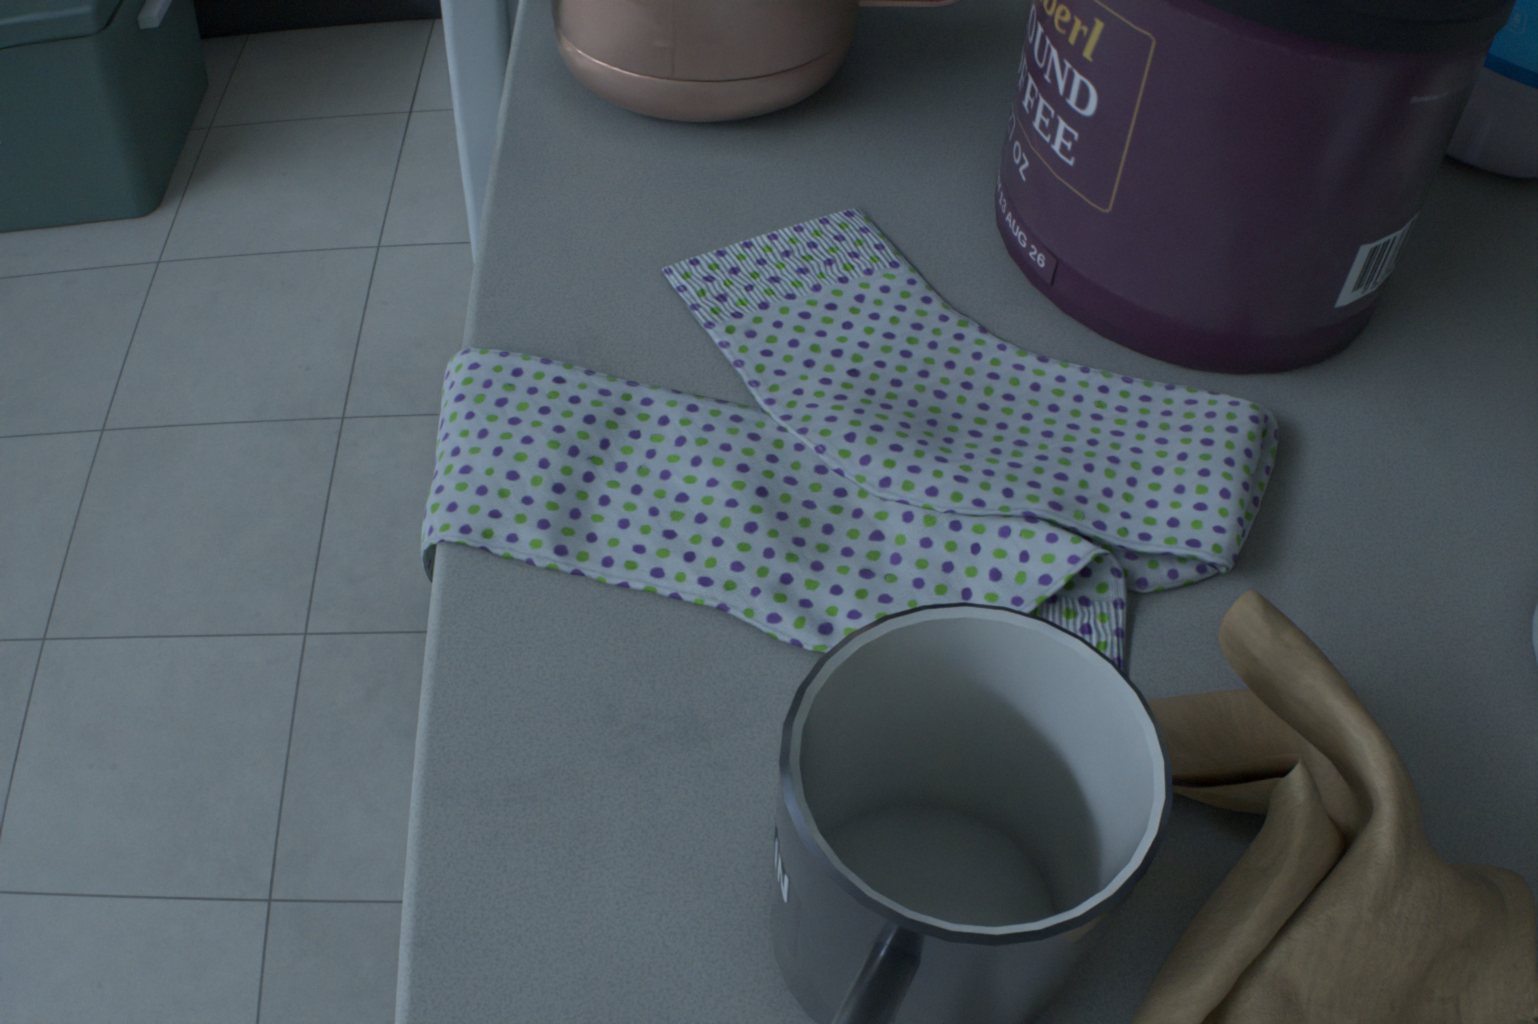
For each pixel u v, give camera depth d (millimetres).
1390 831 342
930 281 517
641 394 479
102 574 1534
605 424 469
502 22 1049
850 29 547
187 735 1435
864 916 293
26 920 1318
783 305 504
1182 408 482
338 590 1535
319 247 1816
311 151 1925
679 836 400
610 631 433
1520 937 376
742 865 396
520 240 521
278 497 1597
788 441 469
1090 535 448
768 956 383
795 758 305
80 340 1723
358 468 1622
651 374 487
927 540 447
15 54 1566
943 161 555
